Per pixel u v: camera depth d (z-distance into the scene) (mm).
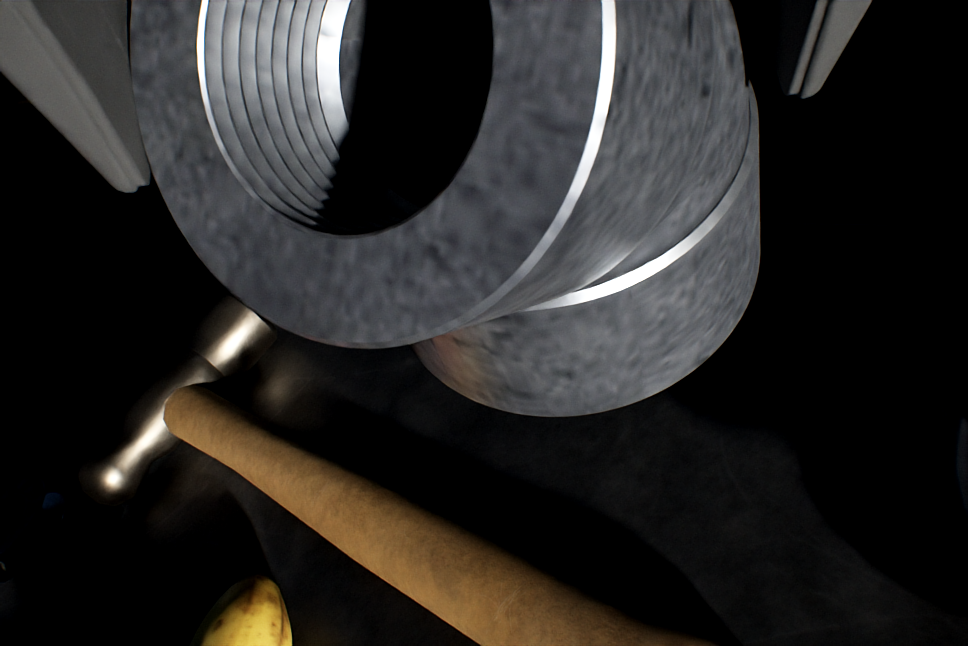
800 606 273
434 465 393
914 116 1694
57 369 2954
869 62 1854
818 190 1702
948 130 1630
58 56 81
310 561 395
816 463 300
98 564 476
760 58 2054
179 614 417
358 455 423
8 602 497
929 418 290
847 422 304
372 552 344
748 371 338
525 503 353
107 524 495
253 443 424
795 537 288
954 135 1615
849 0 85
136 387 577
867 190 1639
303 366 494
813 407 314
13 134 5362
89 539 495
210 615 354
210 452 450
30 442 2724
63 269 3506
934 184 1569
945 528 227
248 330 501
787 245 367
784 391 324
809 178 1734
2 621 488
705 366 350
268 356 519
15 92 4706
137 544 469
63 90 84
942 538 226
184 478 485
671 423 341
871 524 278
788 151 1812
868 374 311
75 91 84
